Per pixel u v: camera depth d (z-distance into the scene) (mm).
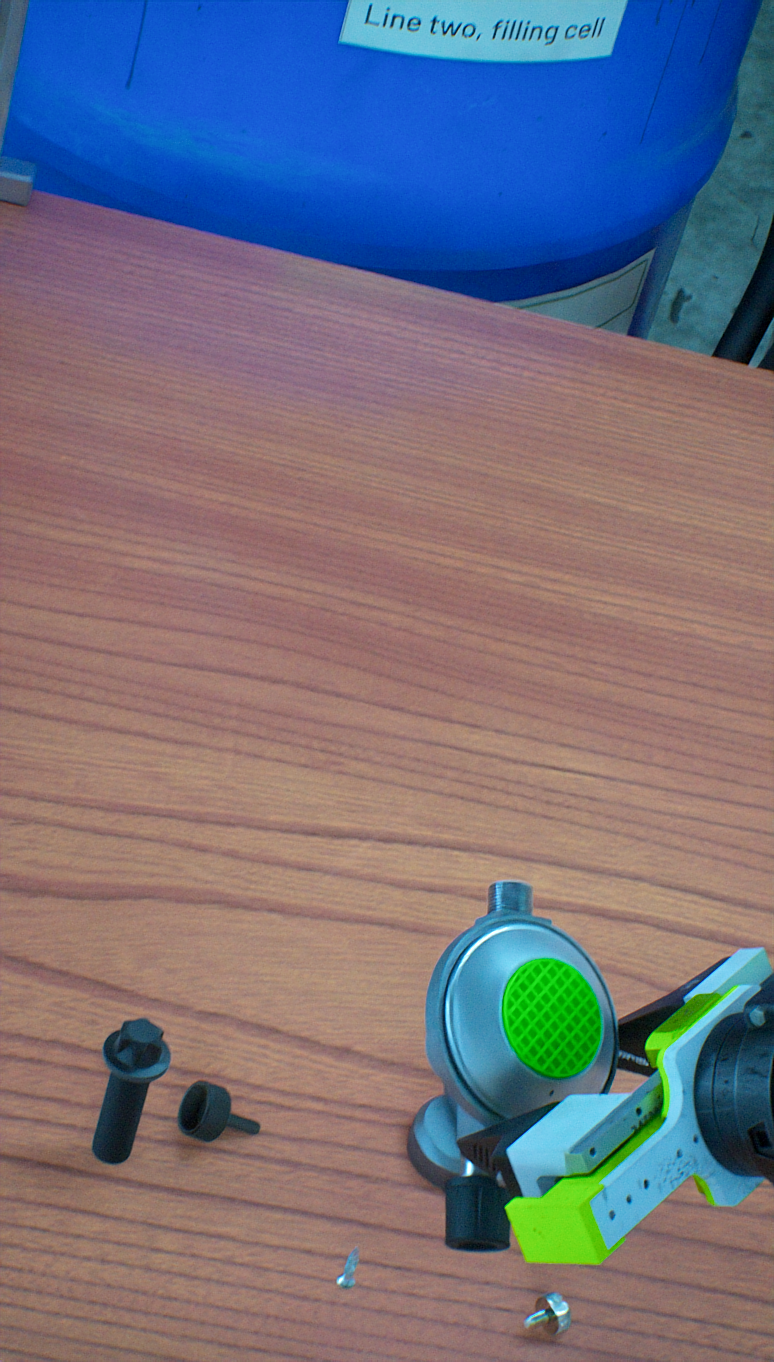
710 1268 1418
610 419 1845
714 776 1648
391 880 1546
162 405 1767
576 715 1659
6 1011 1437
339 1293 1366
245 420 1774
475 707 1647
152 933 1489
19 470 1703
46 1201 1367
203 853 1532
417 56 2000
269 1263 1369
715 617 1739
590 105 2069
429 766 1608
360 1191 1407
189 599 1659
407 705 1637
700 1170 1174
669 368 1893
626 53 2056
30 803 1531
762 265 2358
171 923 1496
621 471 1813
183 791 1559
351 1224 1393
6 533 1665
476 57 2006
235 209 2063
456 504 1761
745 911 1583
